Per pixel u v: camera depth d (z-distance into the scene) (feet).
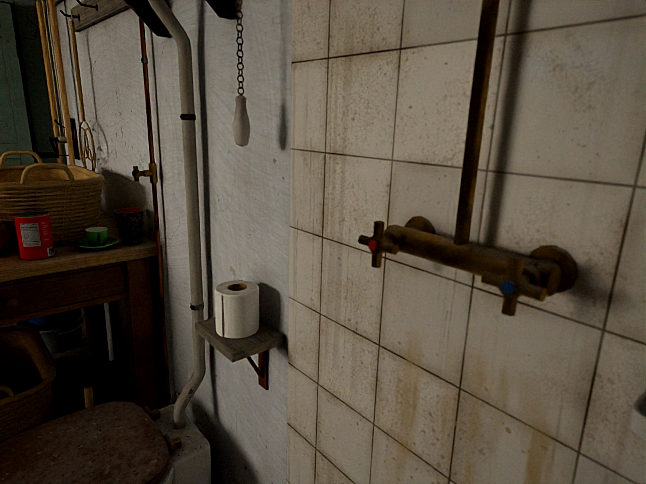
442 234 1.947
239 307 2.980
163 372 5.347
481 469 1.976
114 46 4.951
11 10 9.353
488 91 1.695
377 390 2.419
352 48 2.193
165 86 4.082
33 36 9.402
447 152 1.868
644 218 1.379
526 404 1.766
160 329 5.197
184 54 3.372
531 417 1.758
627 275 1.435
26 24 9.289
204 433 4.610
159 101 4.241
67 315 7.454
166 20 3.245
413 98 1.960
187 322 4.517
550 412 1.696
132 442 3.682
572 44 1.460
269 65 2.821
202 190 3.813
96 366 5.968
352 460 2.681
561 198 1.551
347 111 2.282
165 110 4.164
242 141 2.681
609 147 1.421
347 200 2.380
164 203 4.522
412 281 2.116
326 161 2.464
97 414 4.016
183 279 4.427
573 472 1.666
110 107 5.390
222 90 3.313
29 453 3.550
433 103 1.886
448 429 2.083
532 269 1.473
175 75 3.879
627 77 1.361
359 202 2.312
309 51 2.439
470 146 1.616
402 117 2.020
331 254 2.549
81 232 4.699
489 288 1.812
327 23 2.301
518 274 1.401
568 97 1.489
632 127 1.369
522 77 1.593
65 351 6.589
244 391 3.757
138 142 4.842
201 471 3.910
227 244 3.602
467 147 1.624
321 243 2.604
